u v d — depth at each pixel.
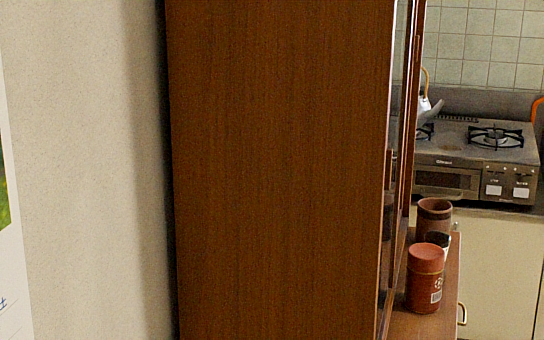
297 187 1.158
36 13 0.810
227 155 1.166
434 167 2.871
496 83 3.276
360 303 1.204
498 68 3.252
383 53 1.055
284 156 1.145
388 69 1.062
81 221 0.955
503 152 2.874
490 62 3.250
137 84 1.083
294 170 1.149
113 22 0.990
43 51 0.830
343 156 1.123
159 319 1.260
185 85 1.141
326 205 1.157
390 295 1.632
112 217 1.043
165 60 1.178
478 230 2.908
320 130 1.117
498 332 3.041
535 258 2.895
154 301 1.230
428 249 1.704
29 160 0.823
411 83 1.924
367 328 1.217
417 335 1.634
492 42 3.219
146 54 1.104
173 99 1.154
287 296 1.231
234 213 1.199
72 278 0.946
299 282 1.216
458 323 1.868
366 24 1.046
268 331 1.264
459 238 2.052
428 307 1.703
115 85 1.013
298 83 1.099
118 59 1.015
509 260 2.922
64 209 0.909
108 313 1.060
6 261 0.794
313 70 1.087
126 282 1.112
